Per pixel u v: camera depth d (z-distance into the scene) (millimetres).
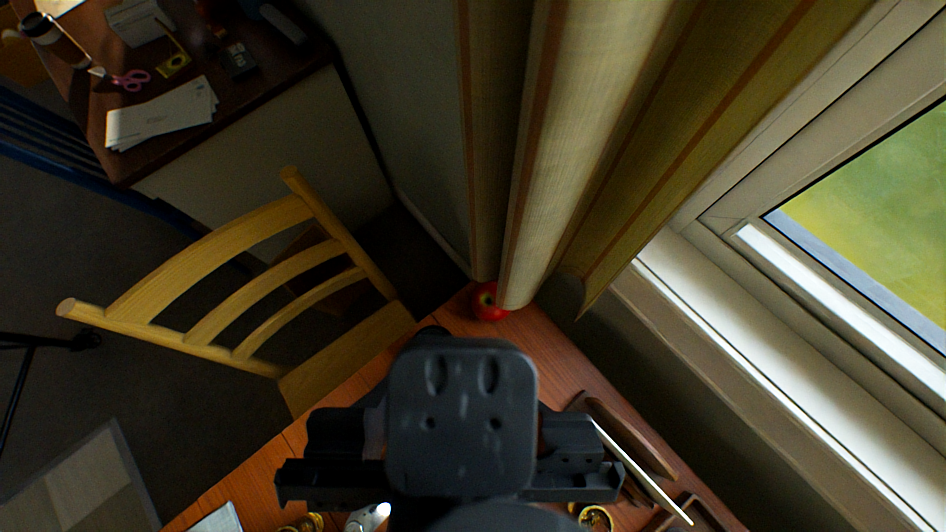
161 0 973
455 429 112
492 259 416
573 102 147
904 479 366
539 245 283
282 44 896
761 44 170
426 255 1504
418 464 111
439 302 1436
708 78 196
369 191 1417
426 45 540
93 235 1625
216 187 973
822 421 386
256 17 917
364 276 861
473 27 156
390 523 151
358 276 847
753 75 176
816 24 142
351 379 629
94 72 883
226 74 873
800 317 399
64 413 1375
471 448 112
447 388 112
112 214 1656
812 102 266
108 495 1274
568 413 189
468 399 112
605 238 375
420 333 538
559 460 178
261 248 1258
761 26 166
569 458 177
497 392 112
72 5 980
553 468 180
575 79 136
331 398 620
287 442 602
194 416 1345
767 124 298
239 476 588
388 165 1359
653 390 696
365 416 186
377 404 209
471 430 112
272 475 586
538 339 634
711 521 521
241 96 848
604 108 154
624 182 291
